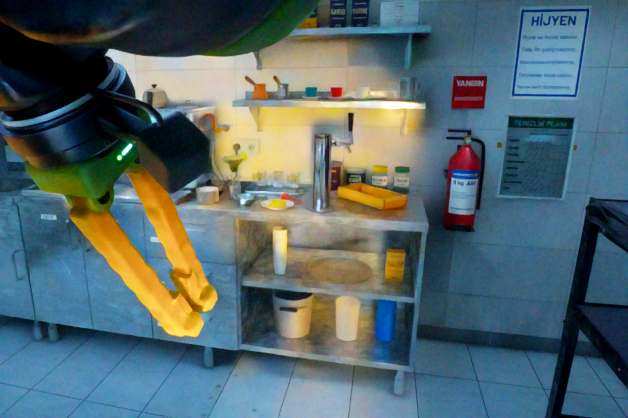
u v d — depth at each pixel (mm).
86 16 108
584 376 2261
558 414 1725
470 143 2203
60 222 2337
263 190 2414
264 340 2312
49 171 232
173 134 195
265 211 2035
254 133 2573
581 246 1545
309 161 2536
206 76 2556
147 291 297
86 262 2361
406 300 2036
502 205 2340
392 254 2150
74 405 2105
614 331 1424
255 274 2289
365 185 2296
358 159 2466
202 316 2267
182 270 339
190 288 341
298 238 2647
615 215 1306
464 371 2329
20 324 2819
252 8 131
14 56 188
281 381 2277
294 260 2462
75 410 2073
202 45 140
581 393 2139
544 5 2064
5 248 2478
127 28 110
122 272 284
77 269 2388
